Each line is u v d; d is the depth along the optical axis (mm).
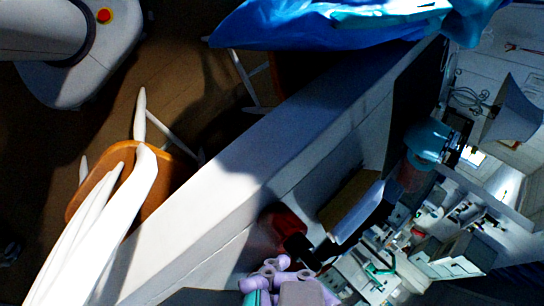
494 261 985
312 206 237
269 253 248
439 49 255
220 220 153
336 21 95
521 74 357
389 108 226
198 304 228
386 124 246
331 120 167
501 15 298
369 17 81
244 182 167
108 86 525
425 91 303
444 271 1613
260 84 895
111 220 100
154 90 643
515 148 981
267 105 988
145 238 181
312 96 205
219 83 782
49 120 426
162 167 396
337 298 67
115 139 642
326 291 73
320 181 212
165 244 162
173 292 178
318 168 194
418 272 2299
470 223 1104
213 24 616
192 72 690
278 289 98
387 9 79
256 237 201
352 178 255
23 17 76
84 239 76
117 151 316
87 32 250
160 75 624
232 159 195
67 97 305
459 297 1754
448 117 1738
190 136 845
